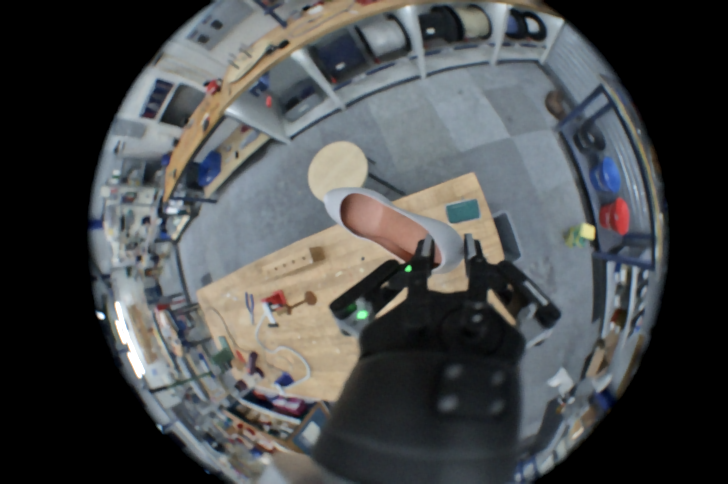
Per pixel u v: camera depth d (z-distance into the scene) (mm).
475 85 1215
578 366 987
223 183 2024
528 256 1216
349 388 51
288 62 1202
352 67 1135
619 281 714
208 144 1638
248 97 1119
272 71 1222
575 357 1020
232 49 707
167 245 2487
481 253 134
